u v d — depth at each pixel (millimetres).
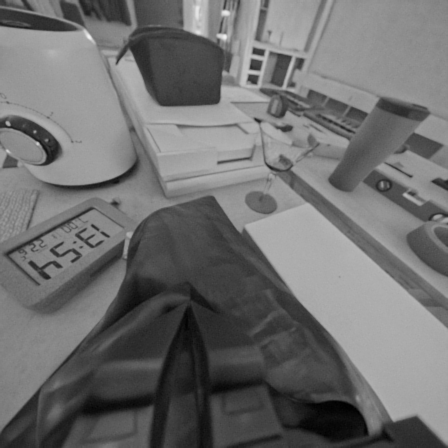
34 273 176
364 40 1766
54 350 156
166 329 77
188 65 352
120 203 283
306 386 126
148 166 362
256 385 57
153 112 341
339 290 226
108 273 208
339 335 189
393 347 190
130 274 143
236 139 330
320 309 204
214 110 420
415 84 1559
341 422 119
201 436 67
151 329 77
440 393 170
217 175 325
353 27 1811
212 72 389
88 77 209
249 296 174
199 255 175
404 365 180
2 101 182
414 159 648
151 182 331
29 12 218
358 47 1821
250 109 710
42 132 199
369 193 414
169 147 250
